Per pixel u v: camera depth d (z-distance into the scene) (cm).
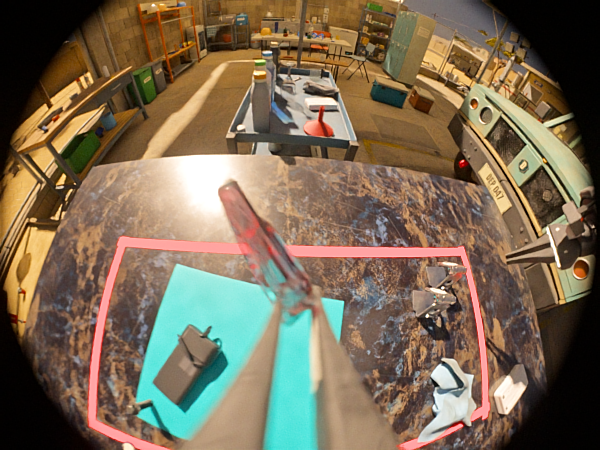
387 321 38.1
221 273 40.9
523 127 74.5
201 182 53.1
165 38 270.1
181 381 26.8
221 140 201.3
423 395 29.6
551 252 18.7
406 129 252.8
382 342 35.8
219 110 237.2
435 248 48.1
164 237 43.7
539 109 111.1
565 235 16.9
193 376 27.6
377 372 32.6
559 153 56.0
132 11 152.5
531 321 36.6
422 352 34.6
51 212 136.9
